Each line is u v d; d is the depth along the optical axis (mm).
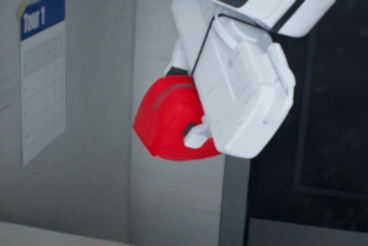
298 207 2068
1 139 1261
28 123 1365
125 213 2131
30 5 1303
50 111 1467
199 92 672
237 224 2107
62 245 875
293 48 1934
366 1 1858
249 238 2126
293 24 612
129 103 2034
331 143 1992
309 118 1983
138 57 2022
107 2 1736
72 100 1590
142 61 2023
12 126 1301
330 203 2045
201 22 694
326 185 2031
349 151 1988
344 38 1899
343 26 1890
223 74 647
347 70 1923
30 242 875
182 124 696
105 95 1814
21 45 1289
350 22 1883
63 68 1505
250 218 2106
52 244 875
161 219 2160
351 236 2061
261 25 625
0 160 1267
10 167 1312
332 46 1912
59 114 1516
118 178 2017
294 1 590
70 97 1575
